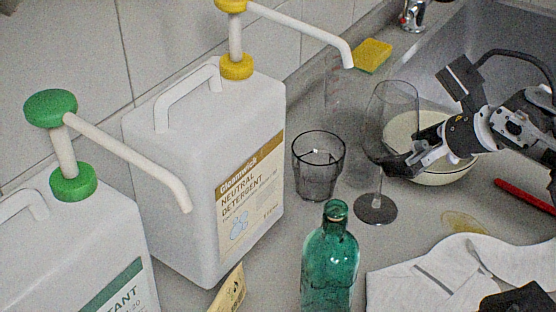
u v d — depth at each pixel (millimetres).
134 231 582
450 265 818
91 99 697
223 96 703
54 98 509
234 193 717
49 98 508
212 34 845
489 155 1012
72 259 525
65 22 621
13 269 506
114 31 685
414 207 916
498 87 1561
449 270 814
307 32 627
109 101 724
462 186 953
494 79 1556
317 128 1063
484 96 685
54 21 609
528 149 665
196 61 840
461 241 852
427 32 1330
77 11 629
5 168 631
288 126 1067
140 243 599
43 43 609
